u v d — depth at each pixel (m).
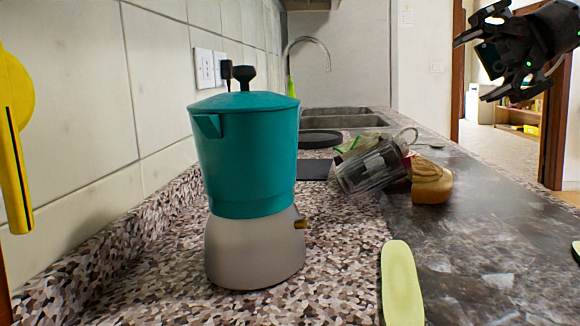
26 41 0.267
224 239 0.306
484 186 0.564
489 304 0.283
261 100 0.297
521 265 0.337
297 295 0.303
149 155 0.445
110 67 0.367
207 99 0.309
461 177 0.614
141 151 0.423
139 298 0.306
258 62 1.213
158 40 0.476
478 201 0.501
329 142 0.890
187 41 0.579
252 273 0.305
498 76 0.534
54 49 0.293
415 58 2.669
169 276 0.337
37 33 0.277
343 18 1.897
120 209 0.376
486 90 6.284
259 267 0.307
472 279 0.317
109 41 0.367
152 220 0.410
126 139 0.392
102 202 0.347
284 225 0.323
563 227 0.414
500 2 0.440
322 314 0.278
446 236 0.400
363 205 0.504
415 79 2.696
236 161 0.291
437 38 2.650
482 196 0.520
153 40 0.462
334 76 1.947
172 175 0.506
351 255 0.367
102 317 0.284
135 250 0.372
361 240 0.399
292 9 1.817
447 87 2.714
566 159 2.846
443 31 2.643
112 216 0.362
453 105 2.726
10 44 0.254
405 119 1.362
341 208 0.495
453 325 0.261
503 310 0.275
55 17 0.295
